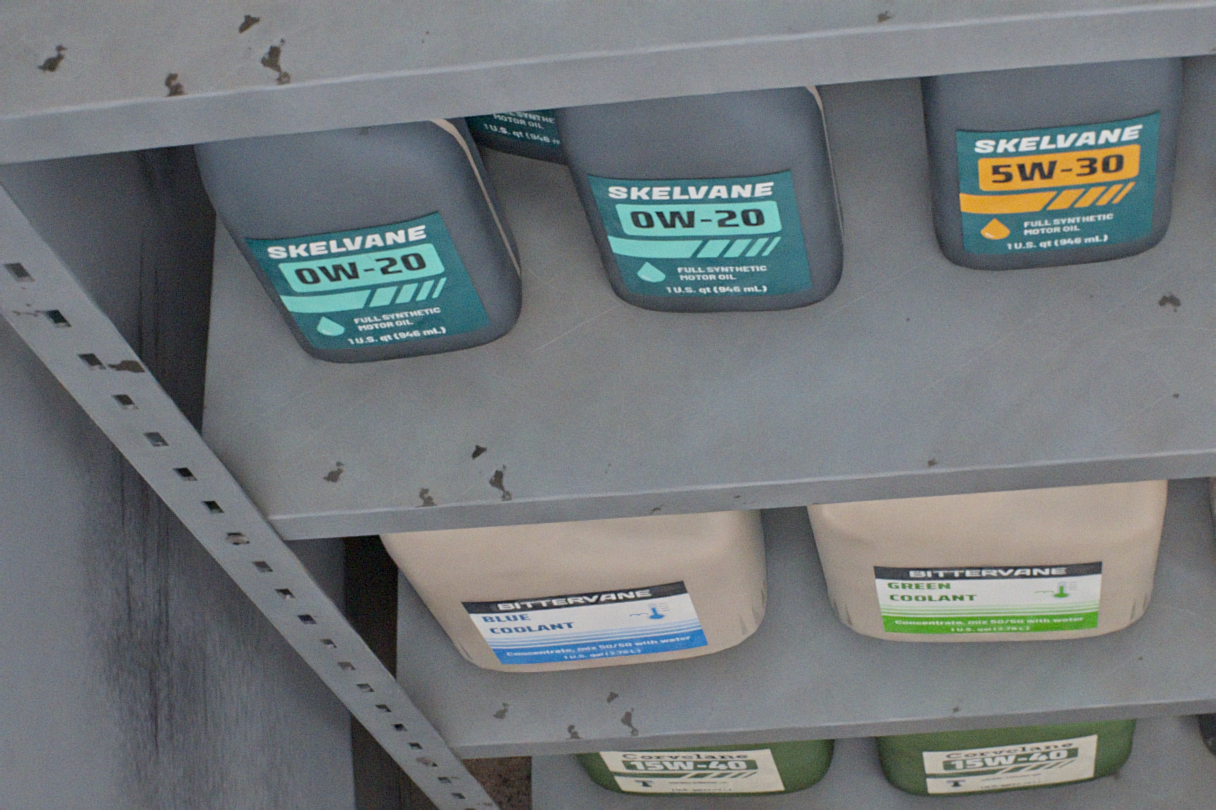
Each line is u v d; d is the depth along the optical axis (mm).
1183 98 1087
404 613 1444
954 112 944
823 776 1787
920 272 1072
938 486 1048
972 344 1054
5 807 1038
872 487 1048
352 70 740
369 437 1081
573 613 1316
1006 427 1036
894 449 1040
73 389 937
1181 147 1077
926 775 1709
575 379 1077
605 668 1412
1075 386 1039
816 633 1401
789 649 1399
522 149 1114
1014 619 1336
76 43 761
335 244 987
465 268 1022
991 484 1047
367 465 1075
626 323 1084
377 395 1088
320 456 1081
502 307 1066
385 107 755
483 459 1068
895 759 1695
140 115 756
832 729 1385
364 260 1001
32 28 766
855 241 1083
